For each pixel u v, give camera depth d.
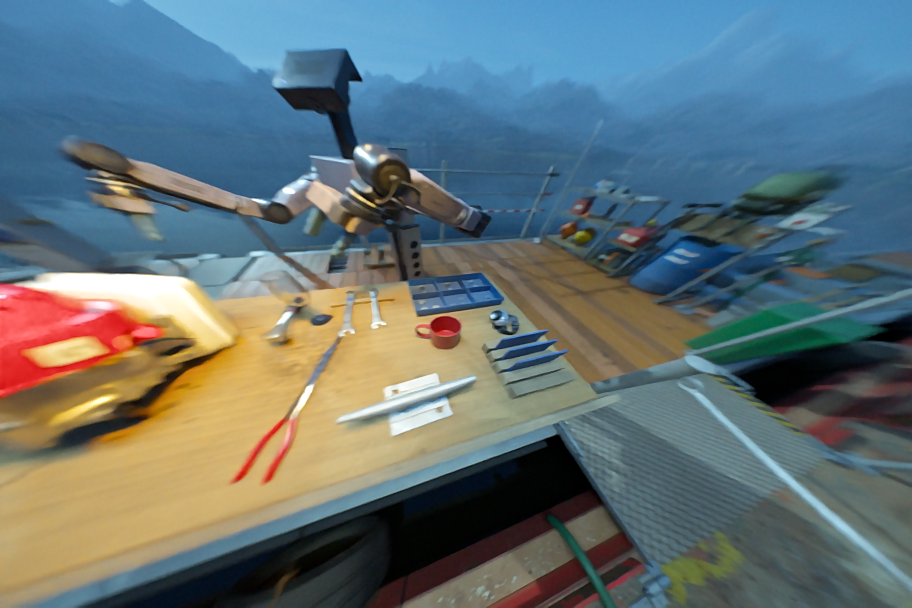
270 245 2.168
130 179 0.428
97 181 0.401
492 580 0.669
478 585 0.660
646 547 0.687
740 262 3.236
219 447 0.315
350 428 0.345
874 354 1.575
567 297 1.889
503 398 0.401
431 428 0.352
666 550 0.684
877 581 0.657
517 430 0.319
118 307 0.288
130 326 0.292
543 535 0.756
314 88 0.457
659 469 0.863
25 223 1.346
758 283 1.489
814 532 0.739
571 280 2.151
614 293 1.987
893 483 0.870
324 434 0.336
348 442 0.329
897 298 0.772
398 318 0.571
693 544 0.698
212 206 0.571
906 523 0.771
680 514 0.756
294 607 0.577
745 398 1.142
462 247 2.722
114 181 0.412
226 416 0.350
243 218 1.881
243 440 0.324
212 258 2.110
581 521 0.788
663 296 1.990
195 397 0.373
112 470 0.288
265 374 0.416
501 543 0.772
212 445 0.317
